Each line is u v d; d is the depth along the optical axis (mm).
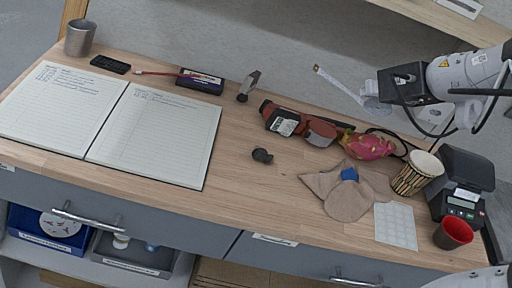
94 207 816
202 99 1049
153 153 835
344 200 912
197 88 1064
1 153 713
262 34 1066
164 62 1128
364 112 1213
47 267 1057
